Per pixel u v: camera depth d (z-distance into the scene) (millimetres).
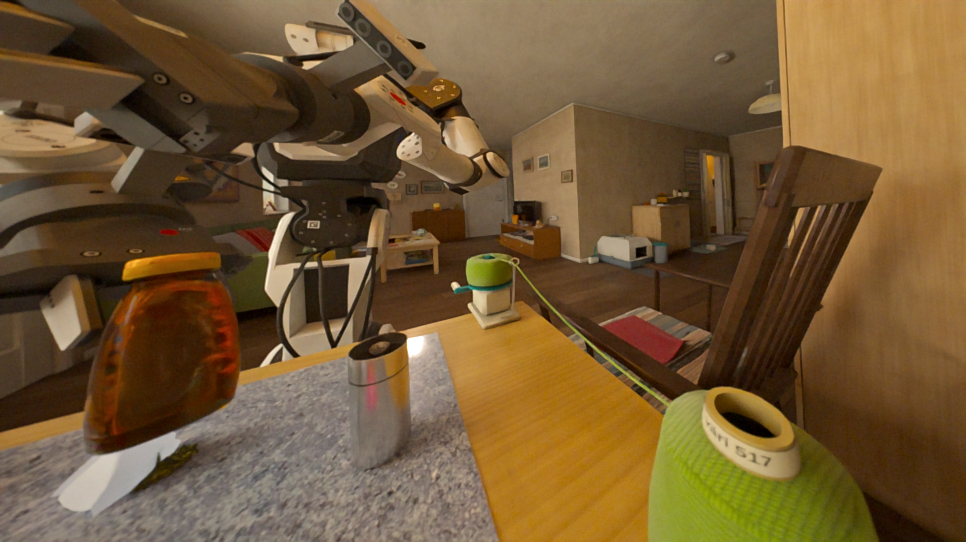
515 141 4527
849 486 112
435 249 2684
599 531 168
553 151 3435
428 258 2879
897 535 515
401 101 319
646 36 1804
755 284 316
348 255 3242
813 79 705
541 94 2766
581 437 234
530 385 300
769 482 110
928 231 559
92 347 1339
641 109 3324
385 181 620
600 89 2674
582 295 2004
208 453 226
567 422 250
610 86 2607
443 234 4639
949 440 546
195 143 141
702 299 1871
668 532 122
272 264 446
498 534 167
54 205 197
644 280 2323
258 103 166
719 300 1846
